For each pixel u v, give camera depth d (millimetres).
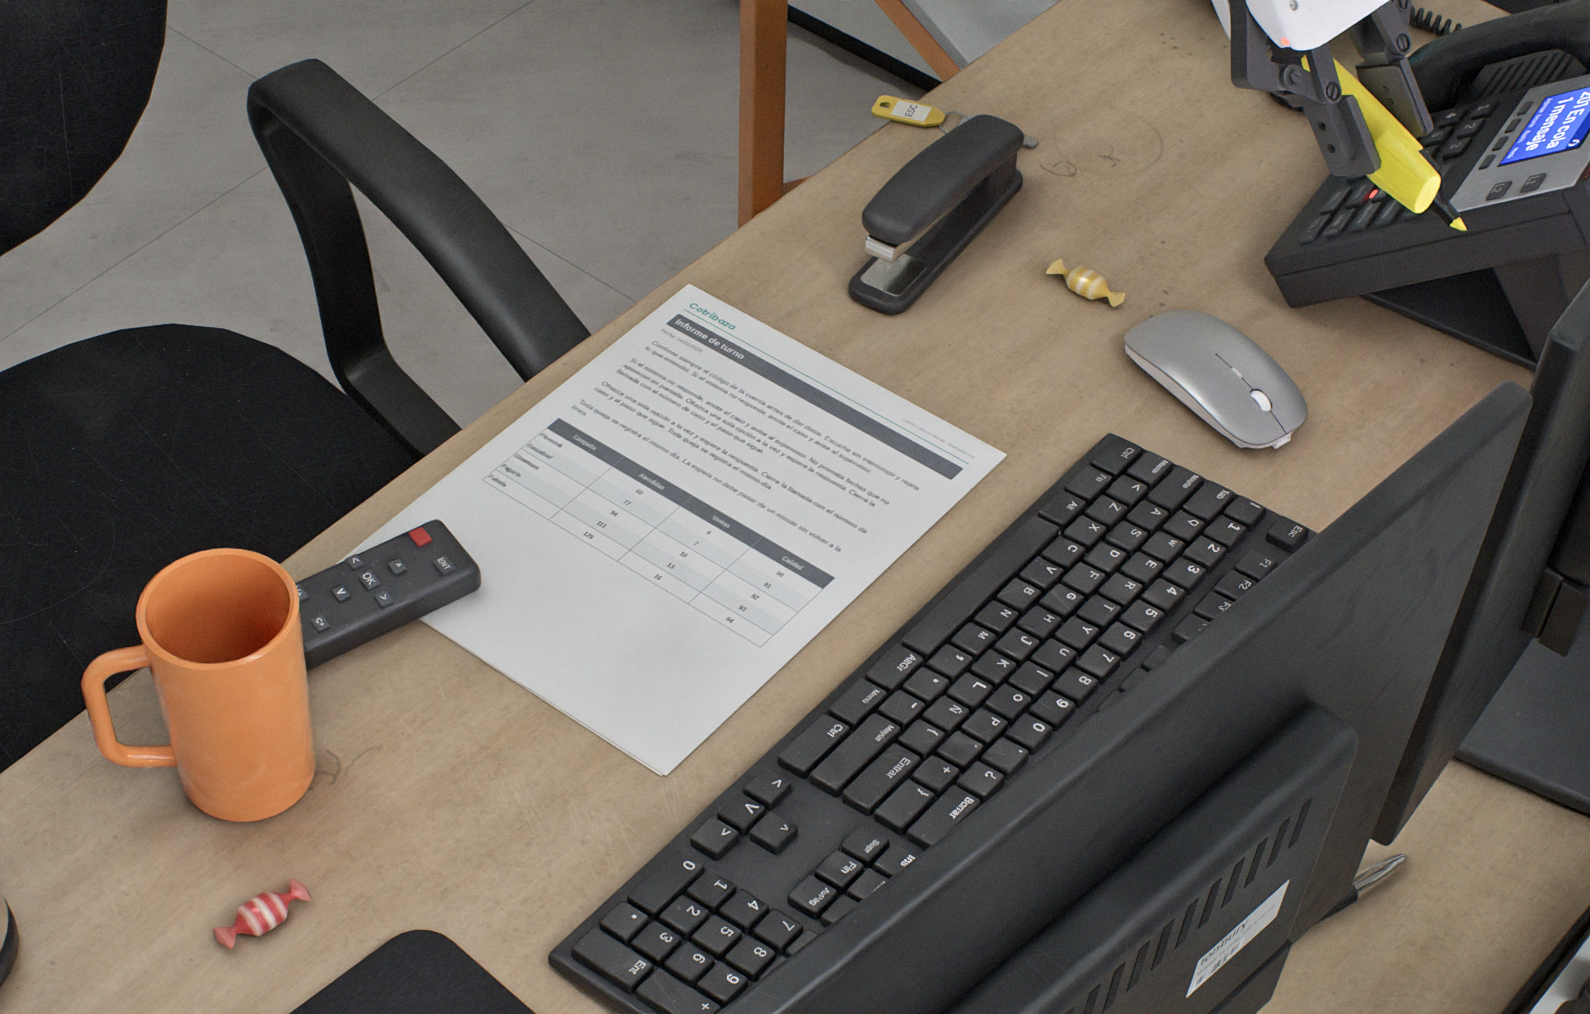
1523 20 1560
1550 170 1438
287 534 1786
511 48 2969
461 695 1360
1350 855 1123
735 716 1355
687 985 1220
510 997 1233
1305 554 885
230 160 2829
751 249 1598
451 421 1882
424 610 1388
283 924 1261
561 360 1529
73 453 1832
